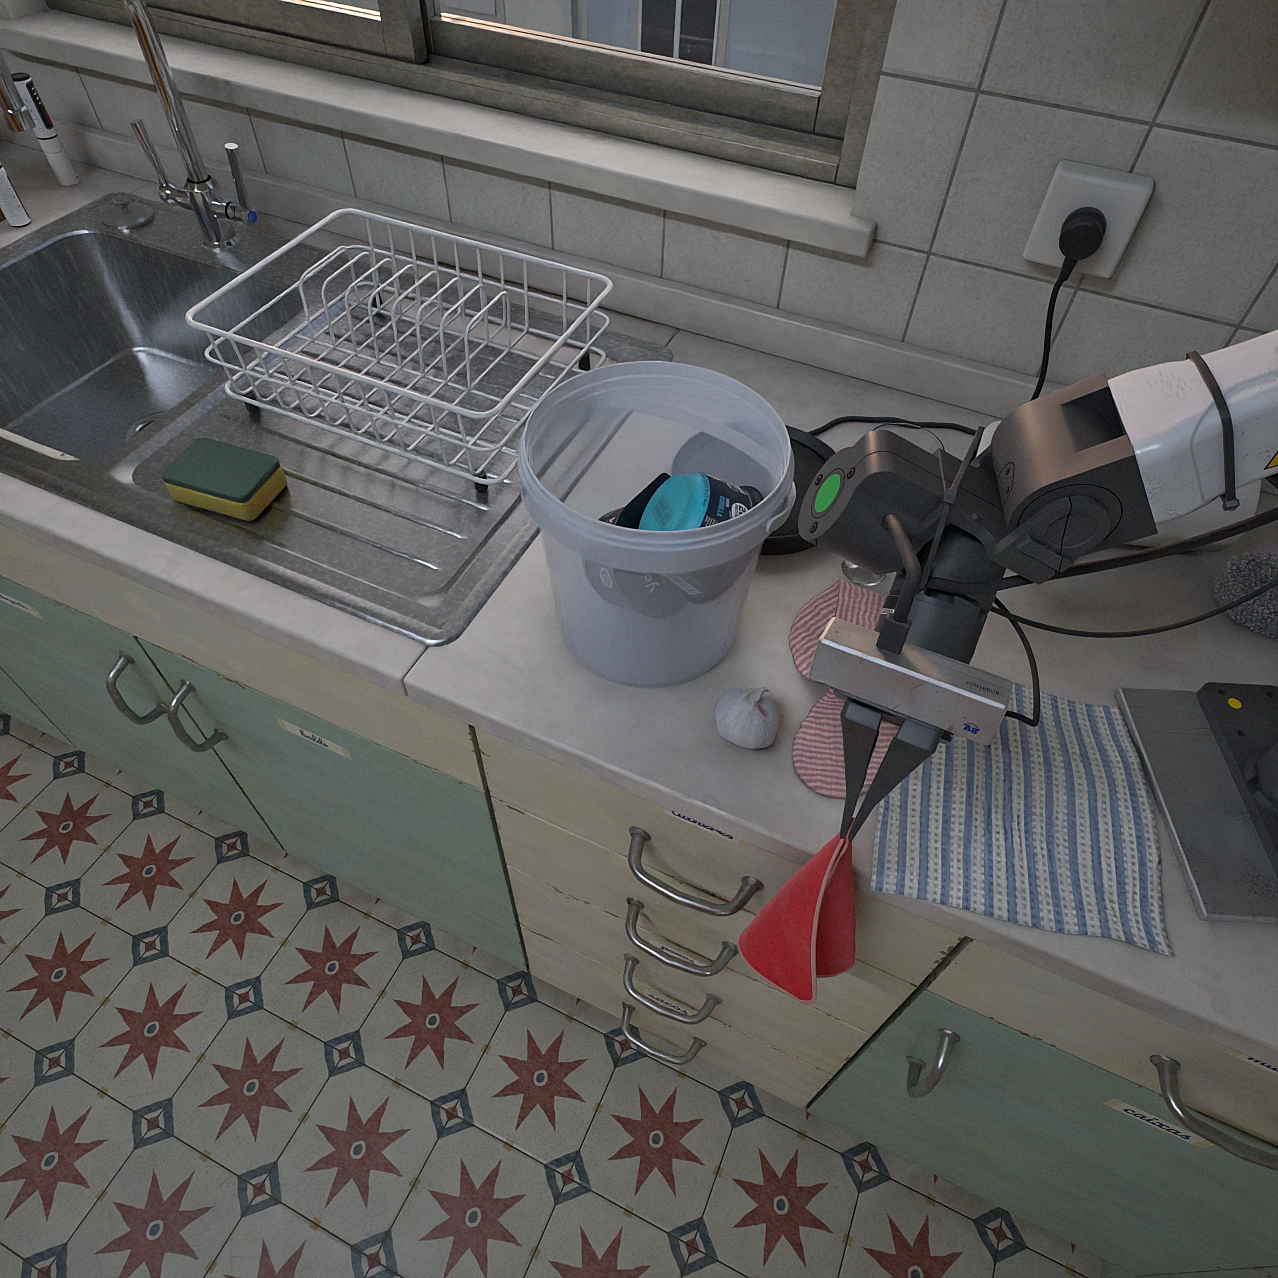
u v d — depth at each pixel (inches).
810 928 22.97
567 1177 49.35
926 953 27.83
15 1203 47.75
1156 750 26.63
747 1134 51.01
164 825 62.21
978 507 18.00
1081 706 27.98
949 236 34.01
